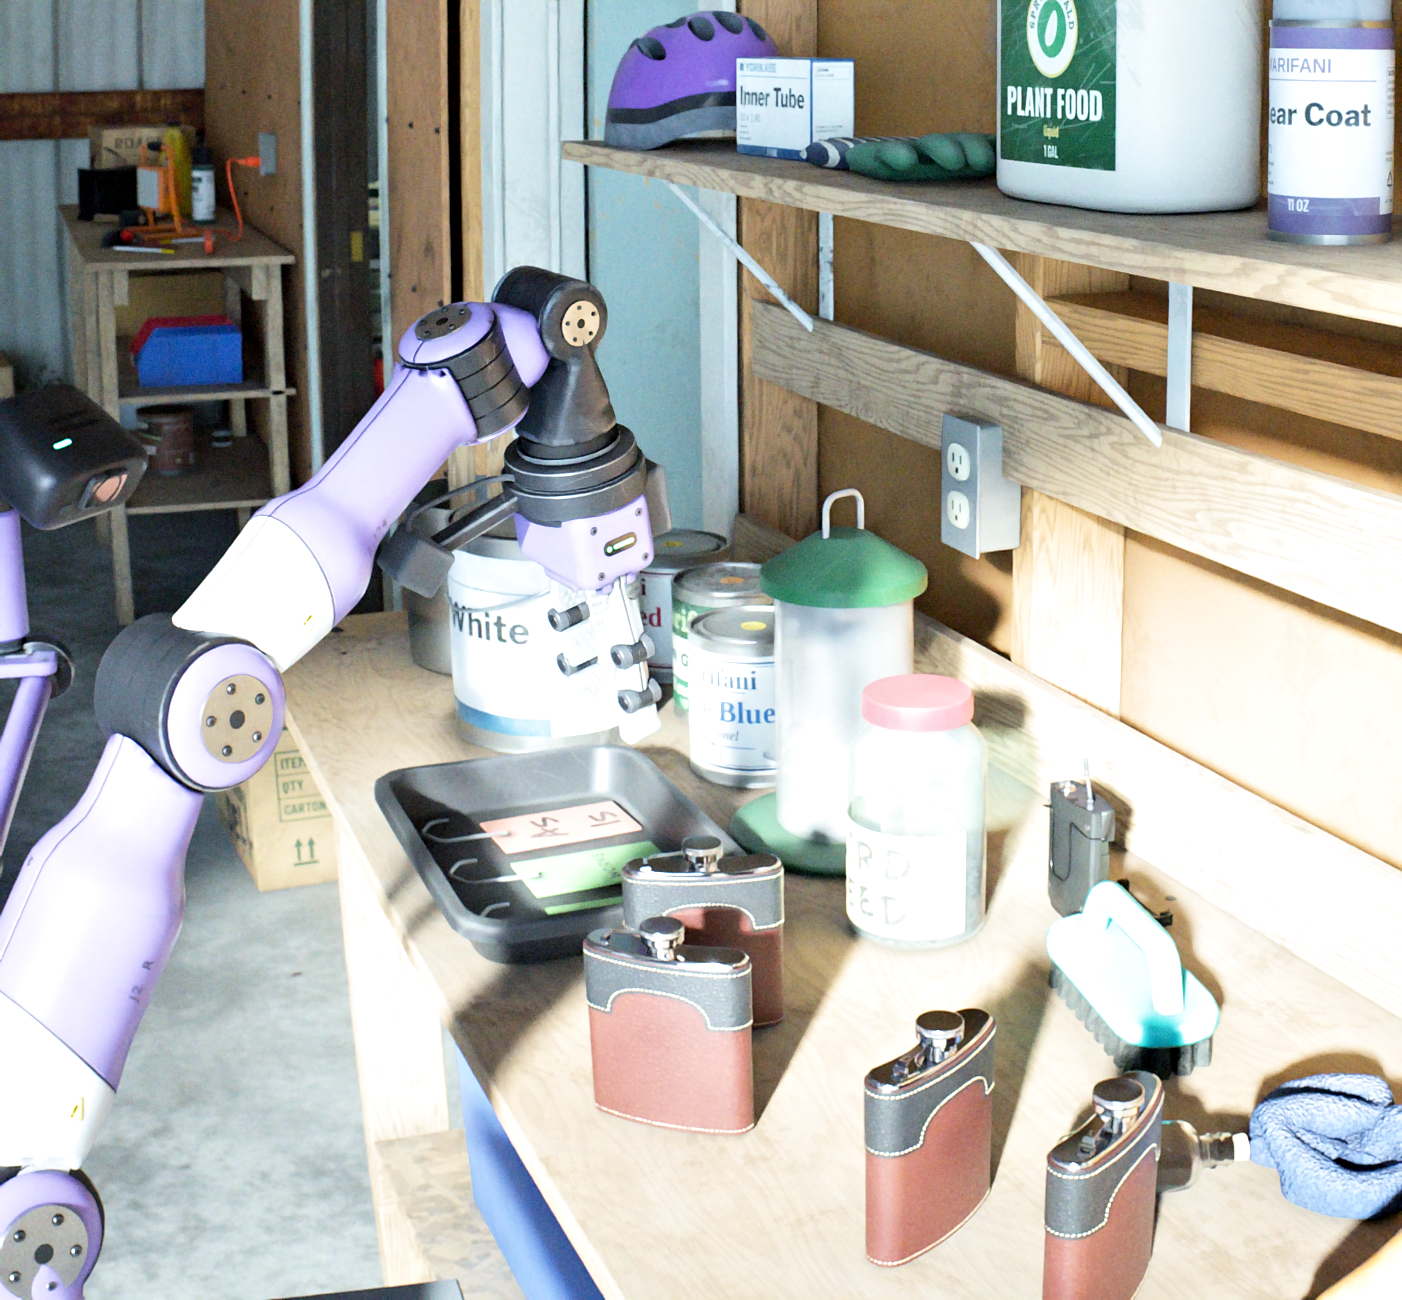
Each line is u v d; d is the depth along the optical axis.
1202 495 1.326
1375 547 1.161
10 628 1.005
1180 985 1.081
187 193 5.761
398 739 1.631
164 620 0.752
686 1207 0.935
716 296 2.138
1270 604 1.438
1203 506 1.325
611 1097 1.022
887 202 1.286
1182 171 1.148
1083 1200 0.798
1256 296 0.931
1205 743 1.515
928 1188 0.889
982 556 1.842
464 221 3.241
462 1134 1.915
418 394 0.837
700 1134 1.008
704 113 1.759
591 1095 1.049
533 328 0.875
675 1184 0.957
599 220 2.997
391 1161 1.850
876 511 2.047
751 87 1.700
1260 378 1.303
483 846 1.404
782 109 1.653
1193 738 1.530
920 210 1.244
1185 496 1.344
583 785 1.513
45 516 0.951
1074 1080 1.072
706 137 1.996
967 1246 0.901
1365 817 1.335
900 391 1.738
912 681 1.298
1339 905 1.184
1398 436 1.177
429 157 3.400
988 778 1.568
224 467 5.117
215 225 5.475
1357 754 1.344
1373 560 1.162
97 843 0.692
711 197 2.142
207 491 4.835
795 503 2.163
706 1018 1.000
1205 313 1.465
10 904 0.684
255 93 5.392
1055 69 1.205
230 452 5.307
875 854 1.248
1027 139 1.236
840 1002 1.175
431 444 0.832
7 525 1.004
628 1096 1.017
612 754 1.520
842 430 2.117
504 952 1.206
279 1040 2.630
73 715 3.952
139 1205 2.155
